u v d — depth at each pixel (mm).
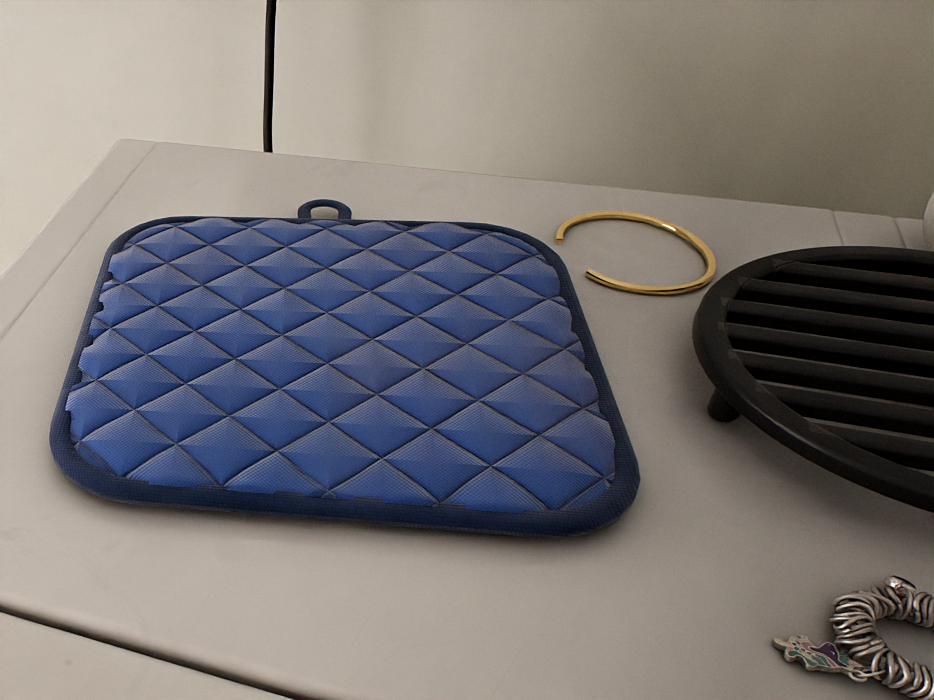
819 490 286
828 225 395
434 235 392
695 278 374
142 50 649
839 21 491
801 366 303
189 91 656
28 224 788
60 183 748
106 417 320
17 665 263
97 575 283
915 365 301
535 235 407
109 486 298
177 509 301
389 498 283
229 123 660
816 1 490
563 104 569
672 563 270
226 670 258
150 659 261
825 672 240
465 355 330
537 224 414
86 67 674
